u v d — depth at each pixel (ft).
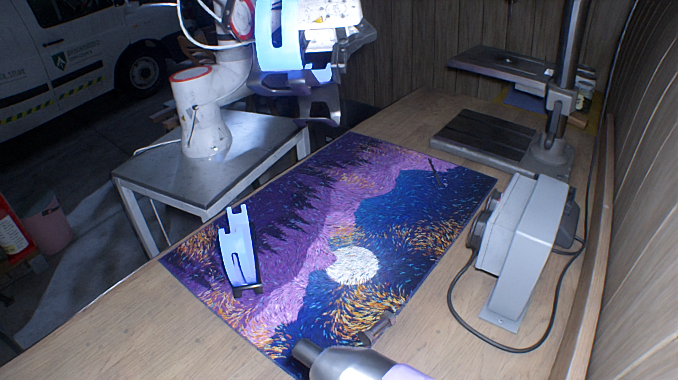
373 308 1.766
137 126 11.673
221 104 3.051
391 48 7.070
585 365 1.064
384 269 1.972
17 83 9.437
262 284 1.935
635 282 0.973
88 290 5.672
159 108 12.875
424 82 7.004
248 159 2.962
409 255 2.039
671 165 1.021
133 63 12.992
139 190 2.910
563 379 1.072
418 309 1.741
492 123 3.099
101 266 6.184
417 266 1.969
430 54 6.583
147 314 1.781
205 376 1.490
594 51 4.478
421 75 6.963
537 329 1.540
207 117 2.942
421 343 1.581
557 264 1.859
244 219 2.108
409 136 3.199
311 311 1.776
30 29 9.208
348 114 8.483
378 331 1.598
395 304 1.775
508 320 1.601
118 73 12.848
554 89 2.218
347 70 8.098
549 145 2.162
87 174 9.233
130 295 1.890
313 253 2.106
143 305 1.832
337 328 1.686
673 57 1.462
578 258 1.868
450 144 2.880
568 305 1.616
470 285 1.827
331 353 0.757
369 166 2.823
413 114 3.580
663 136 1.205
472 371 1.425
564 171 2.478
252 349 1.613
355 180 2.679
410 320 1.693
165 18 13.107
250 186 8.052
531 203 1.491
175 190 2.670
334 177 2.728
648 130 1.453
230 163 2.932
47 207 6.107
